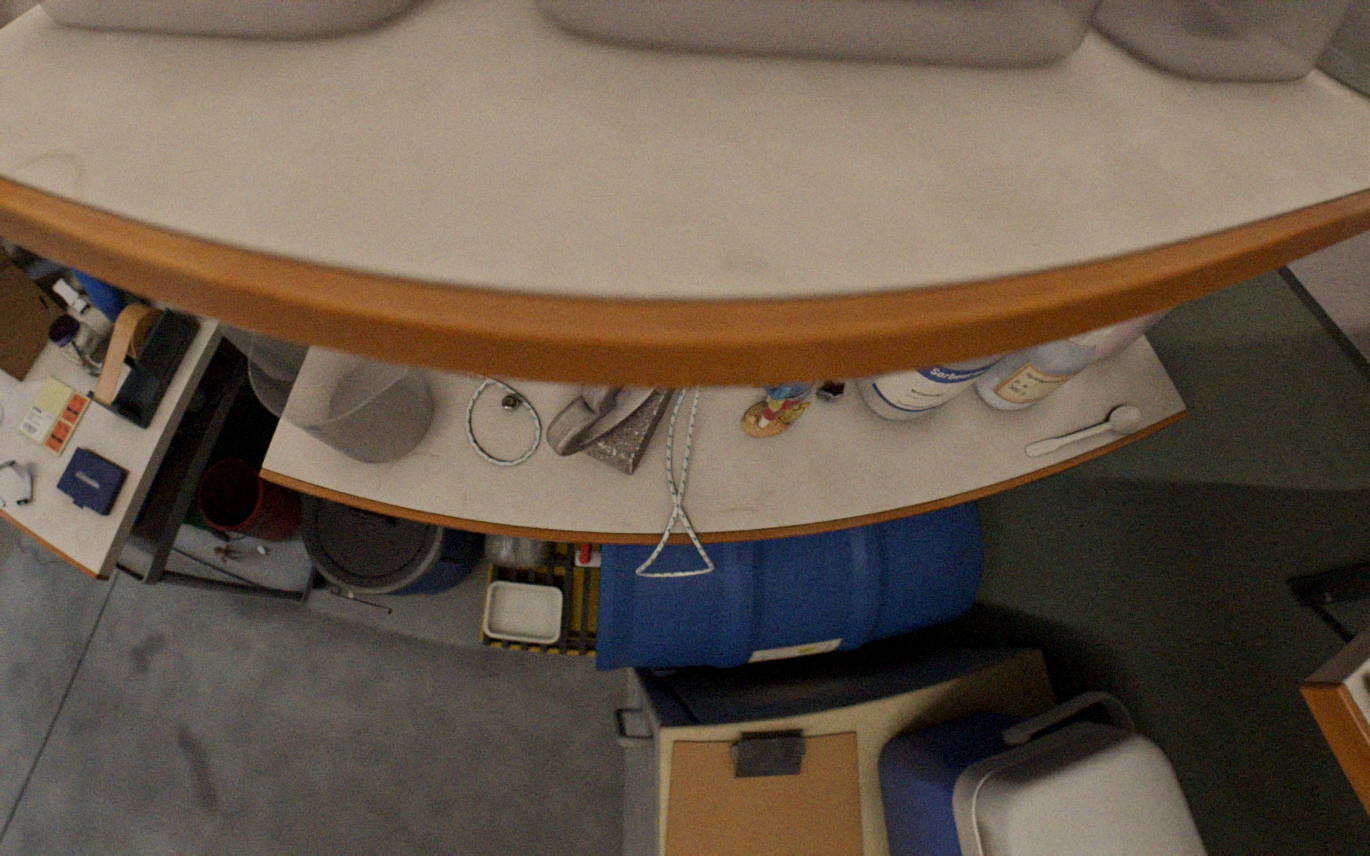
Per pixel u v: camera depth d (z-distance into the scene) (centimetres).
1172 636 18.1
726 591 48.2
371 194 8.5
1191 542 21.7
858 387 37.2
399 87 11.3
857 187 9.0
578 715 63.7
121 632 54.2
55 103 9.8
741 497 30.1
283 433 31.4
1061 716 17.2
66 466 37.2
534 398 37.2
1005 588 42.7
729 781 24.3
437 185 8.9
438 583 73.3
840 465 31.5
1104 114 10.8
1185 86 12.1
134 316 52.5
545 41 13.3
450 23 14.0
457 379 38.0
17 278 49.3
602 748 56.9
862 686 35.9
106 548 31.7
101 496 36.1
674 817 21.2
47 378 47.5
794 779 23.6
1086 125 10.4
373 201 8.4
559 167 9.4
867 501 28.7
